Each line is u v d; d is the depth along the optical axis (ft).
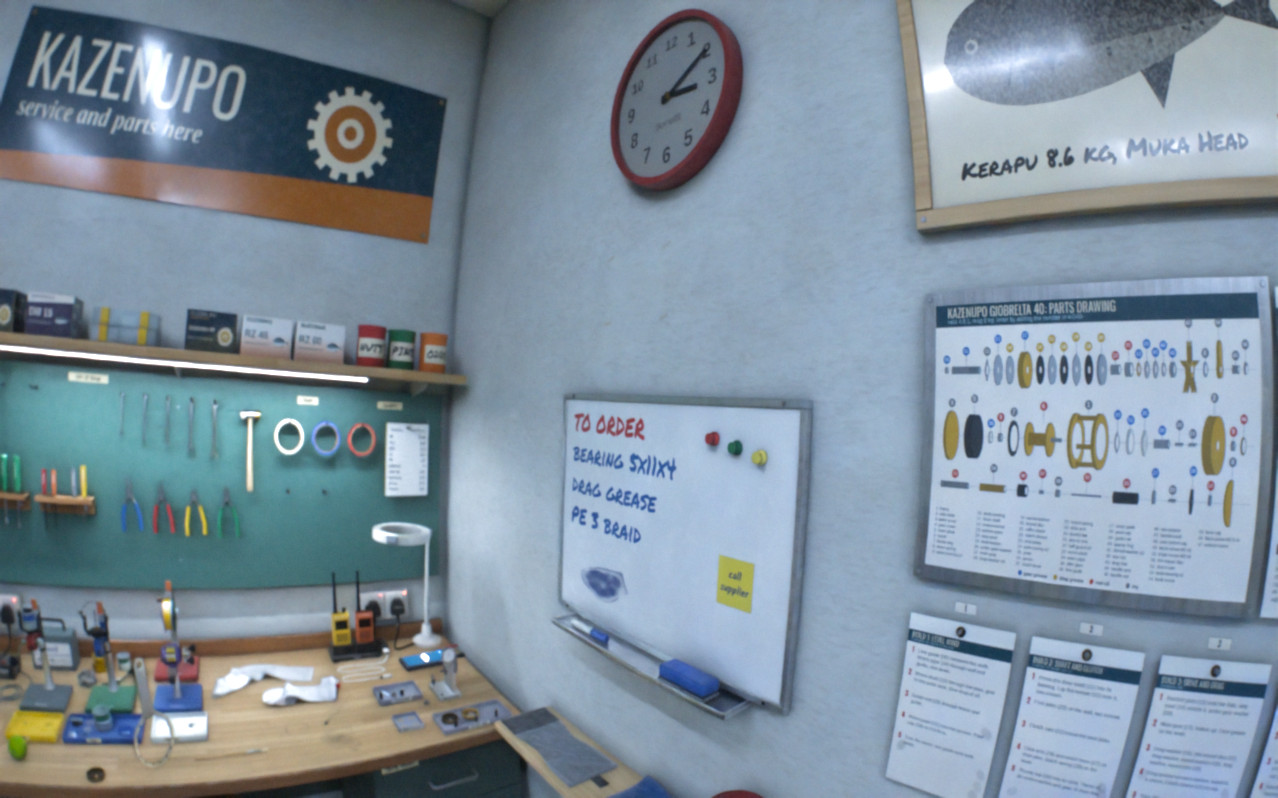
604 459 3.723
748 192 2.979
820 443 2.572
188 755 2.521
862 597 2.338
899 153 2.309
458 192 6.007
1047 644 1.667
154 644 3.479
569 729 3.853
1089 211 1.635
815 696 2.460
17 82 2.285
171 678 2.903
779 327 2.788
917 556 2.117
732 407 2.934
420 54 5.540
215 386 4.093
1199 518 1.272
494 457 5.043
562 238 4.372
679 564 3.150
